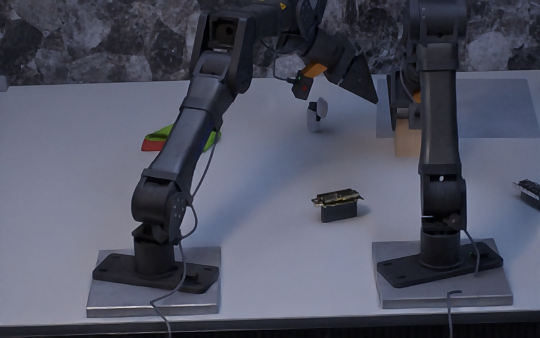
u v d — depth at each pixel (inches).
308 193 102.03
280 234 96.18
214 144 91.89
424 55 87.53
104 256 92.49
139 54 123.23
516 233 95.22
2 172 107.14
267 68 123.77
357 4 121.63
